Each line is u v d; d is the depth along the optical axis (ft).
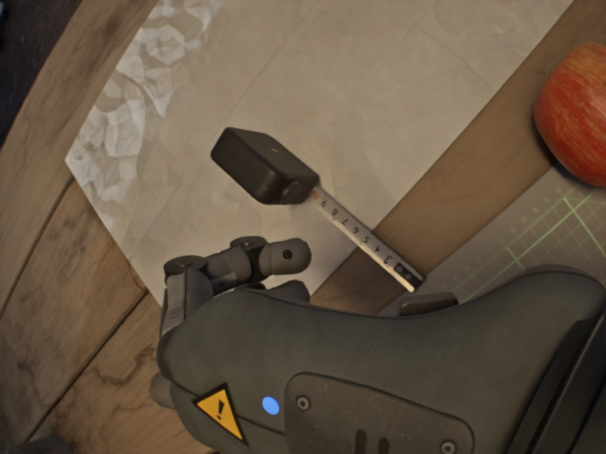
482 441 0.245
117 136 1.479
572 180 0.904
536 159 0.947
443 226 1.049
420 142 1.057
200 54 1.314
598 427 0.177
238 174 1.033
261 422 0.336
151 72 1.402
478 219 1.013
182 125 1.352
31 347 1.831
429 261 1.067
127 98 1.453
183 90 1.346
